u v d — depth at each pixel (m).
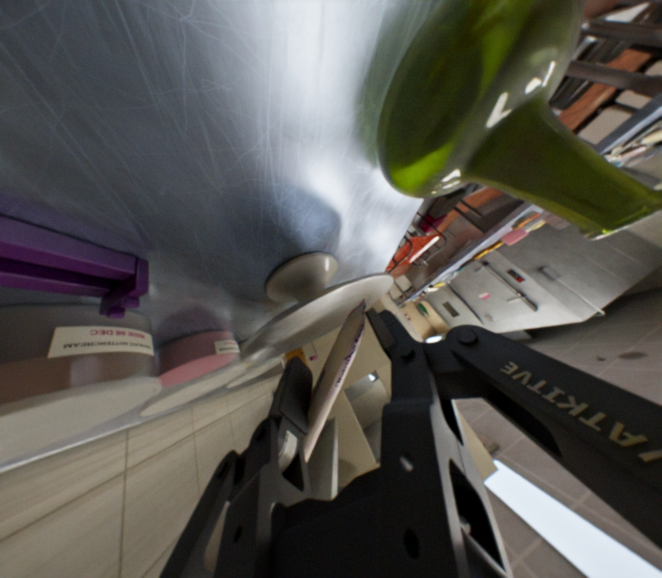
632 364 1.839
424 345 0.061
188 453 0.394
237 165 0.139
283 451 0.068
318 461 0.642
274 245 0.236
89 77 0.081
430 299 4.684
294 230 0.230
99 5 0.070
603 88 1.905
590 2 1.037
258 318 0.422
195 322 0.301
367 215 0.282
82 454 0.257
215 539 0.366
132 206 0.128
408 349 0.056
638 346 2.000
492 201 3.283
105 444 0.283
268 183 0.162
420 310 9.243
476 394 0.050
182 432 0.403
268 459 0.057
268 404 0.824
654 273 2.726
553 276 2.463
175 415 0.405
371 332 1.292
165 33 0.081
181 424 0.409
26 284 0.119
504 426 1.968
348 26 0.106
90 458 0.262
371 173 0.212
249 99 0.112
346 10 0.101
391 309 4.749
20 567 0.186
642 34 0.811
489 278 3.017
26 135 0.086
